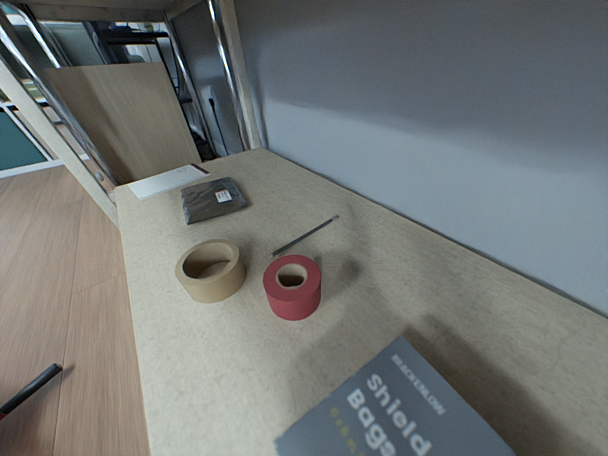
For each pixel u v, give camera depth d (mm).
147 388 234
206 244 342
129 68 638
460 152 355
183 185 613
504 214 345
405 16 334
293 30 520
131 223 478
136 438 393
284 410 215
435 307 293
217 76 983
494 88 291
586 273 299
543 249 325
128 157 742
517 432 195
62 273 717
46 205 1079
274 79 661
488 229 373
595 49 221
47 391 457
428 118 371
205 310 304
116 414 422
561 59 239
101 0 810
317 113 579
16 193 1199
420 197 448
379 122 447
